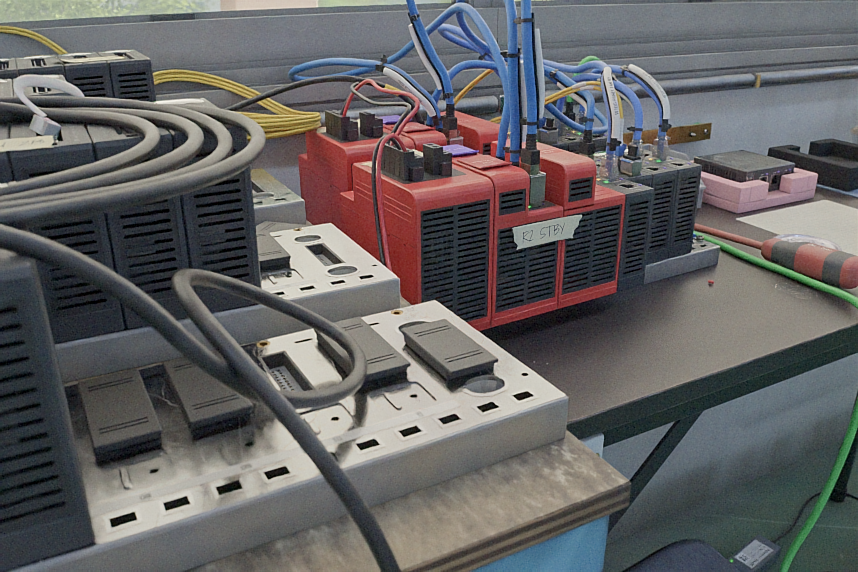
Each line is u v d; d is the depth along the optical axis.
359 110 0.836
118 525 0.235
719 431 1.417
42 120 0.332
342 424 0.275
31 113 0.346
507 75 0.584
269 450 0.260
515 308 0.590
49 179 0.237
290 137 0.828
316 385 0.299
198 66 0.784
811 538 1.375
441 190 0.521
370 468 0.254
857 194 0.977
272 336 0.377
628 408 0.522
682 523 1.420
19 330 0.187
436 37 0.904
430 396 0.292
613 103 0.621
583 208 0.591
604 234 0.614
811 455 1.611
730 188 0.907
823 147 1.117
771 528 1.402
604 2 1.046
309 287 0.390
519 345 0.598
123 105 0.353
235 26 0.791
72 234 0.392
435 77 0.676
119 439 0.255
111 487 0.241
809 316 0.643
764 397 1.451
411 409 0.282
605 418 0.514
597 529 0.277
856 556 1.329
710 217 0.894
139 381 0.291
